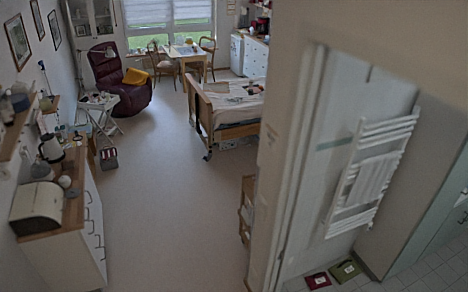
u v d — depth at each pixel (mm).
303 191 1489
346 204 1836
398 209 2007
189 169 3584
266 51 5088
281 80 1201
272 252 1714
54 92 3377
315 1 902
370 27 726
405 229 1973
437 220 1998
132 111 4471
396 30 655
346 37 809
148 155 3797
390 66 691
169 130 4351
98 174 3432
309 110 1181
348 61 1322
